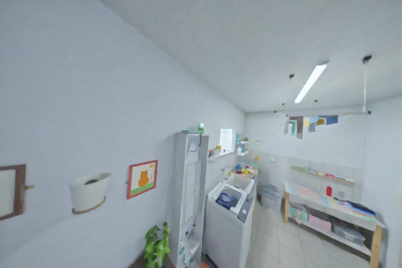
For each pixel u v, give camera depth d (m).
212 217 1.231
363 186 1.631
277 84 1.231
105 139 0.562
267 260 1.298
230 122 2.144
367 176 1.576
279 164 2.446
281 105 2.060
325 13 0.495
